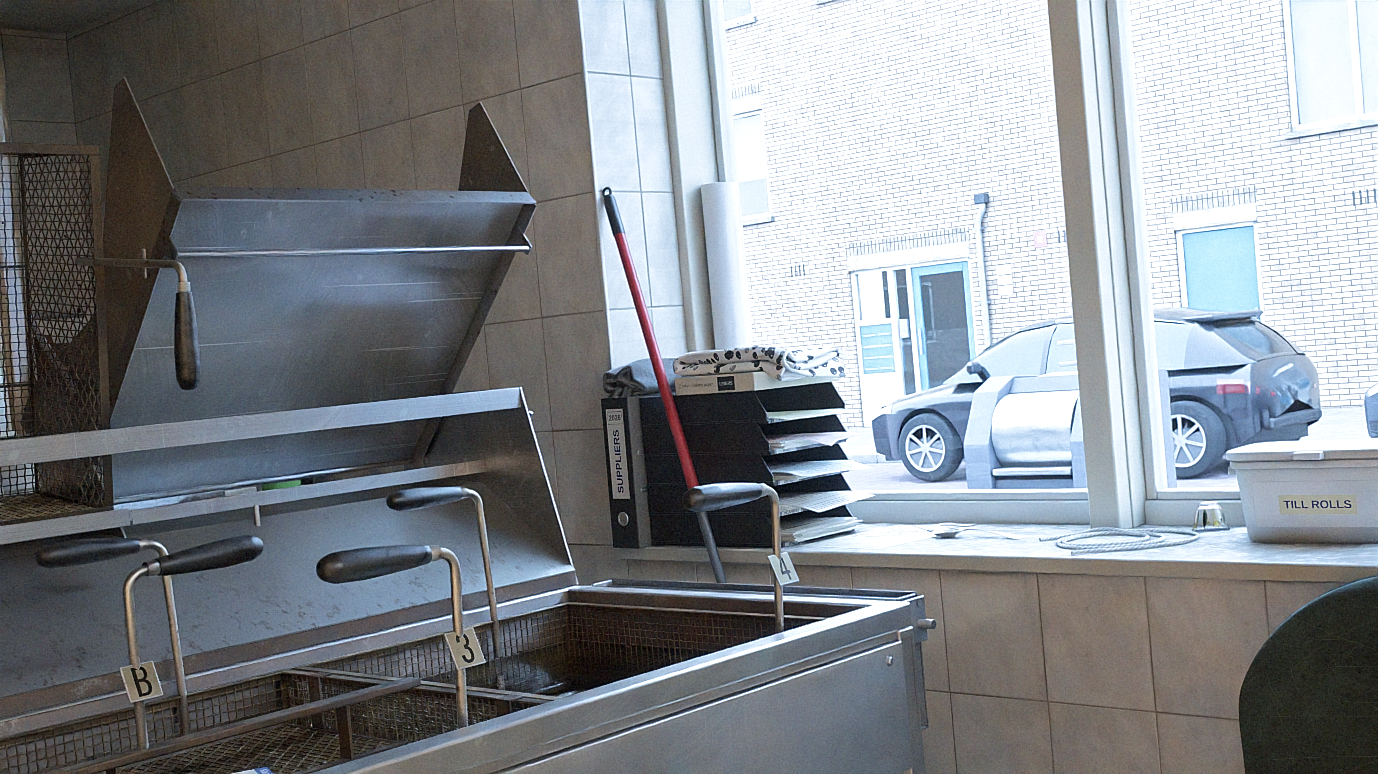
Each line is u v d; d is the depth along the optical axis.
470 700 1.716
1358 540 2.559
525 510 2.410
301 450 2.396
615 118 3.475
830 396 3.348
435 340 2.424
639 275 3.507
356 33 3.942
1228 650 2.541
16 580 1.902
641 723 1.611
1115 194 2.983
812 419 3.385
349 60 3.971
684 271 3.597
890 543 3.069
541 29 3.494
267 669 1.951
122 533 2.052
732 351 3.208
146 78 4.631
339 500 2.324
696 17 3.643
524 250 2.338
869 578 3.011
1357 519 2.554
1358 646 2.269
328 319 2.245
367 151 3.952
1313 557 2.466
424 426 2.547
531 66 3.525
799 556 3.089
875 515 3.437
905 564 2.920
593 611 2.259
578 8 3.409
